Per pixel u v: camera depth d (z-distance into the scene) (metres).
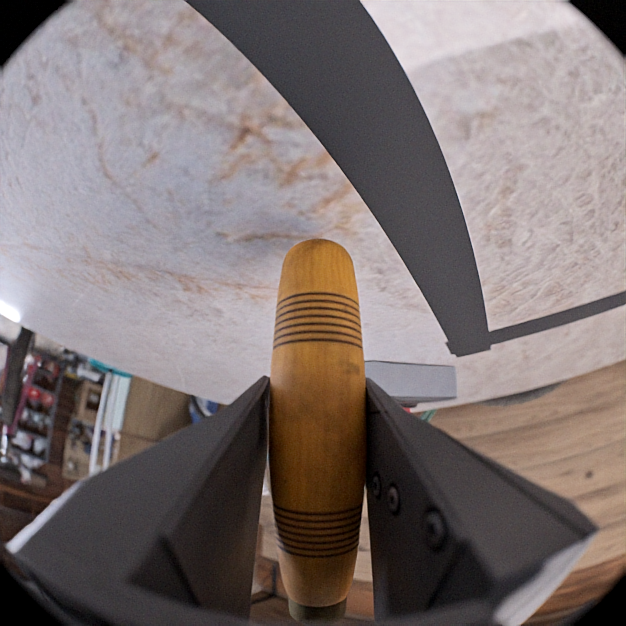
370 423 0.077
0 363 5.493
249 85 0.065
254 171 0.095
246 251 0.134
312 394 0.073
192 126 0.076
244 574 0.051
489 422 0.816
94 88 0.054
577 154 0.068
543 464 0.643
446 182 0.094
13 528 1.726
